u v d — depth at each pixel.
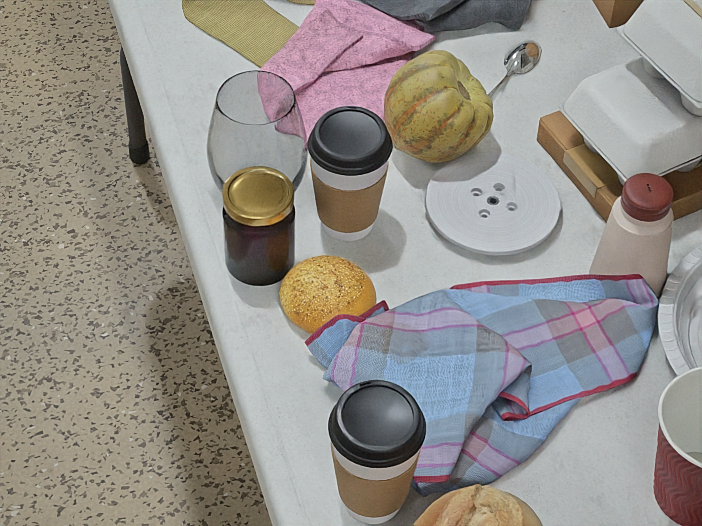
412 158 1.379
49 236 2.286
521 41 1.477
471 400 1.168
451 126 1.307
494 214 1.320
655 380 1.232
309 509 1.152
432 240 1.319
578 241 1.322
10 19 2.580
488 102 1.346
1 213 2.313
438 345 1.223
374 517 1.129
